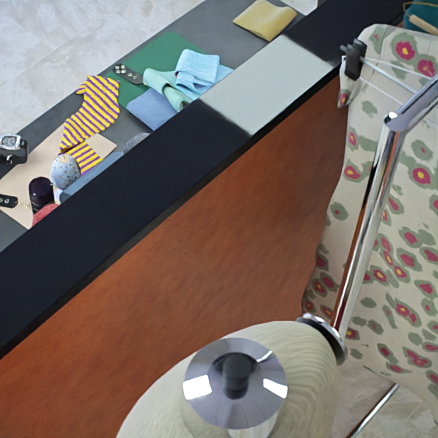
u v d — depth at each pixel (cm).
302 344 101.3
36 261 131.4
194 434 91.8
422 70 124.7
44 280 129.5
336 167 194.1
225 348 91.7
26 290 128.4
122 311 151.5
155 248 146.7
